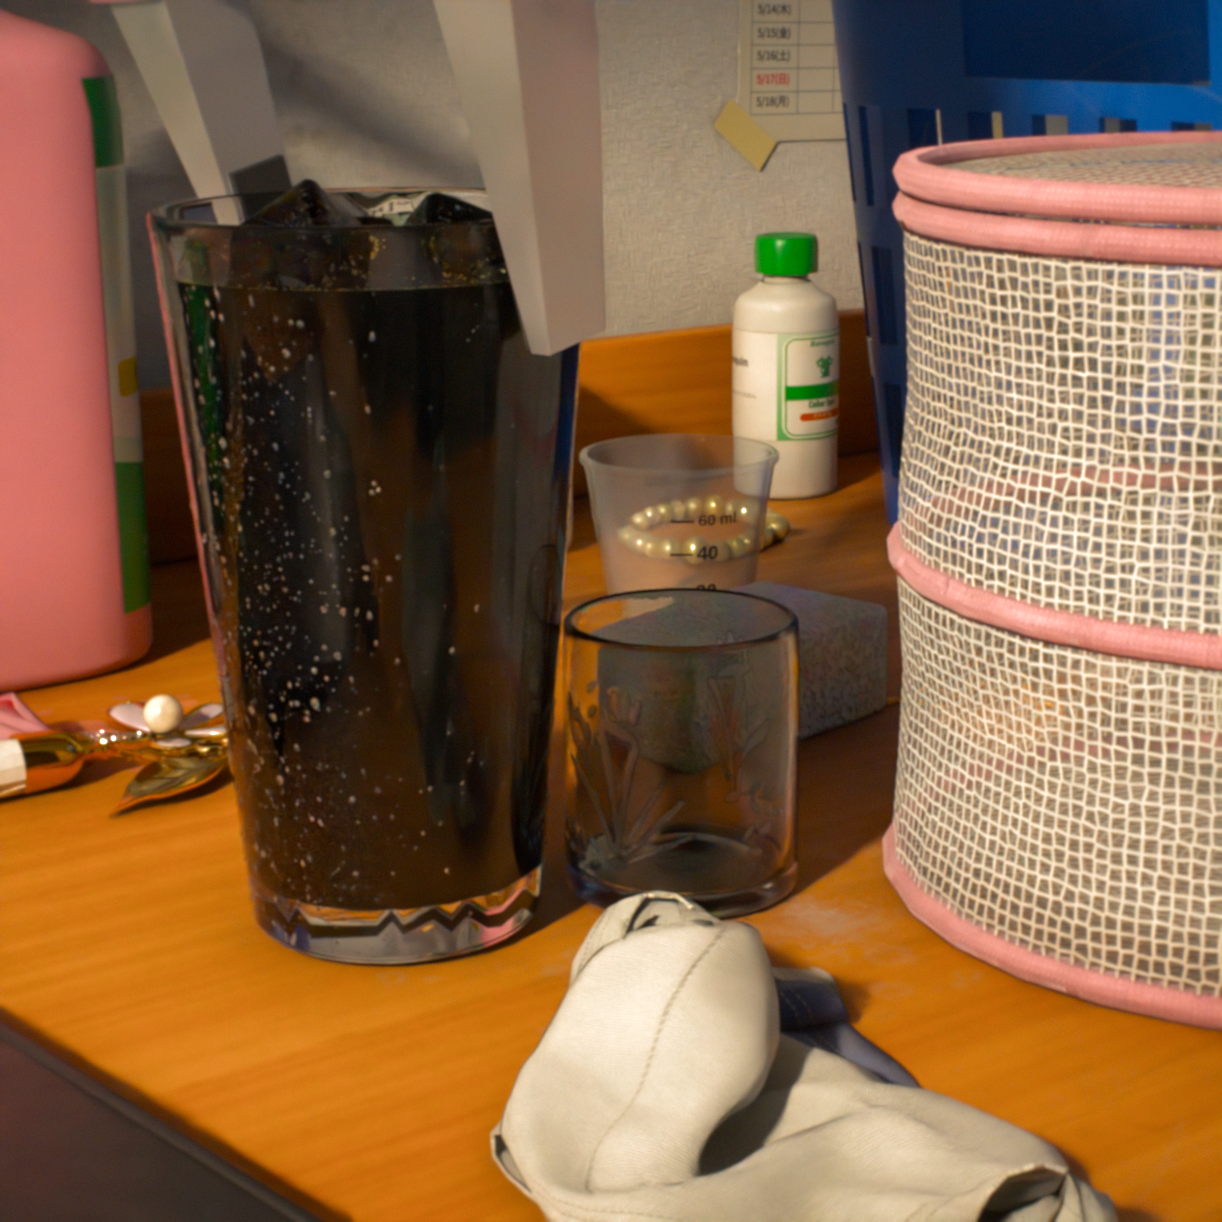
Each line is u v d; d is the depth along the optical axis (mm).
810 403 884
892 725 622
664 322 937
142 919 498
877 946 480
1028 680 450
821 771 586
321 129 833
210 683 667
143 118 794
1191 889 437
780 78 945
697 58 921
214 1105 415
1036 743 454
